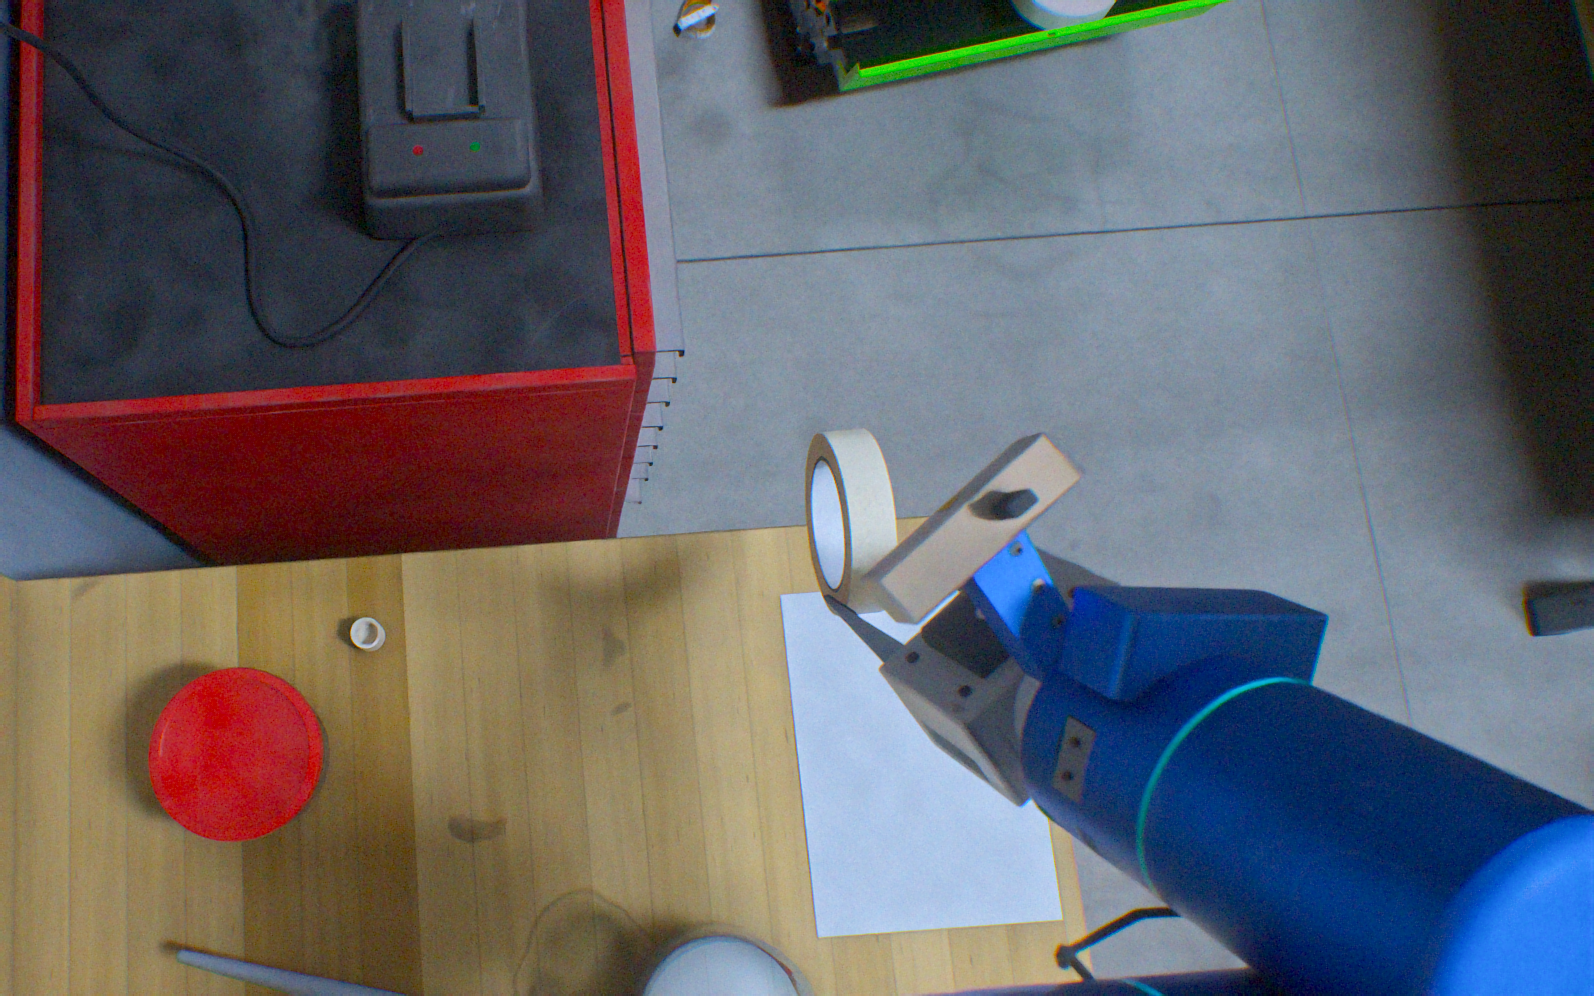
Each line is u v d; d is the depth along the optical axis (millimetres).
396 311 955
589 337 949
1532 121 1968
